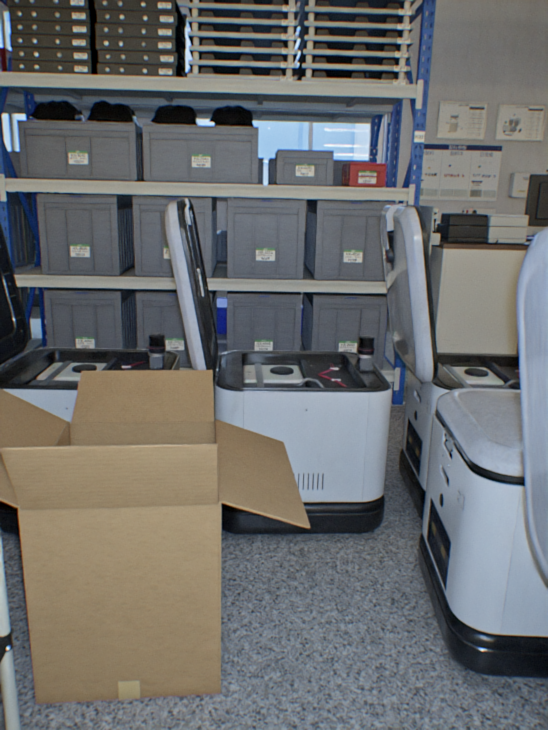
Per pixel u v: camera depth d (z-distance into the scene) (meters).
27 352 2.398
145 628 1.419
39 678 1.426
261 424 2.025
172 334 3.412
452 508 1.592
